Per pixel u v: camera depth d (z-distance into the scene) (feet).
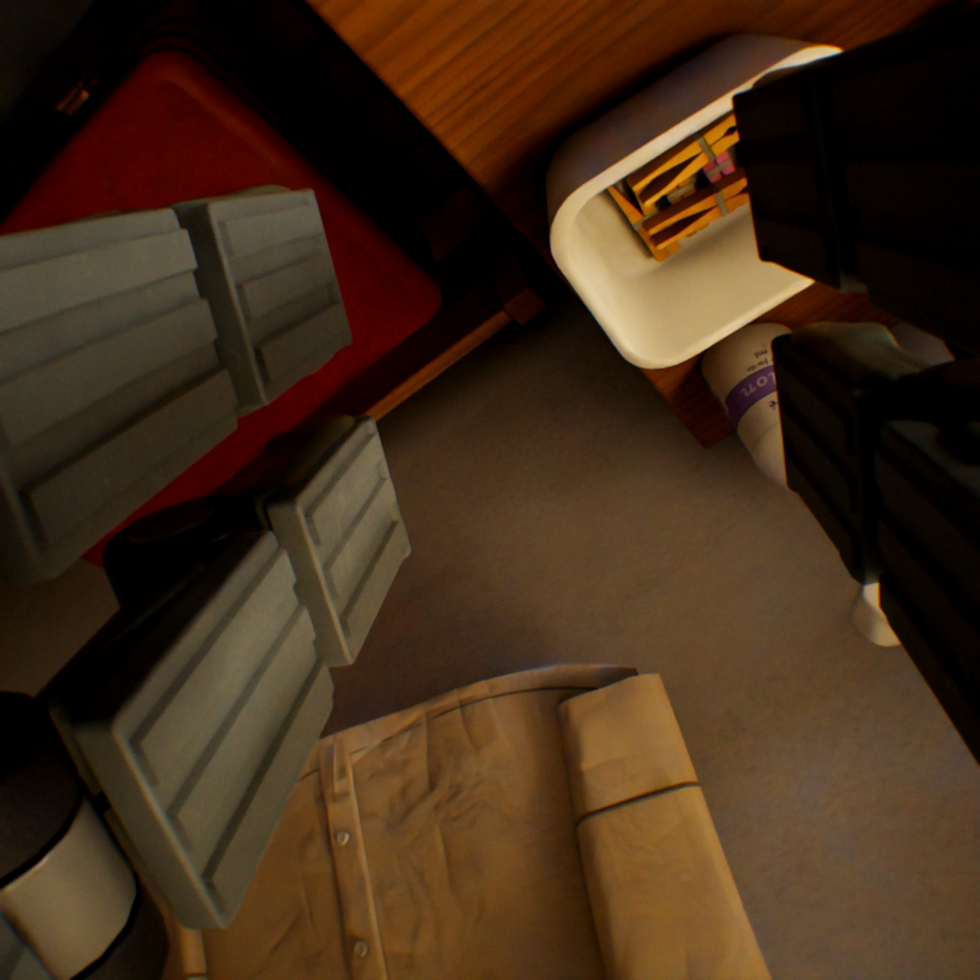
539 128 1.294
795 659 1.683
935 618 0.173
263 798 0.192
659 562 2.011
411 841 1.745
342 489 0.282
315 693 0.232
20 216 1.833
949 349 1.441
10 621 4.379
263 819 0.189
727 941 1.254
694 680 1.807
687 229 1.393
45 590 4.231
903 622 0.197
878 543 0.209
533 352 2.659
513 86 1.231
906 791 1.411
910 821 1.379
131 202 1.877
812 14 1.213
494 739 1.742
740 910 1.294
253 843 0.182
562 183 1.203
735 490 1.971
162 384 0.185
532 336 2.699
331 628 0.265
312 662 0.240
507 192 1.371
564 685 1.720
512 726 1.733
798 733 1.602
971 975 1.171
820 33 1.241
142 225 0.184
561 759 1.636
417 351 2.776
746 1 1.183
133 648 0.186
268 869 1.949
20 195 1.836
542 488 2.363
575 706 1.644
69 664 0.181
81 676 0.174
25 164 2.012
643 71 1.249
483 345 2.834
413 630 2.410
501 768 1.697
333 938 1.717
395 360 2.831
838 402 0.233
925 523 0.172
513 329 2.775
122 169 1.809
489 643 2.217
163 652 0.170
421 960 1.579
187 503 0.254
